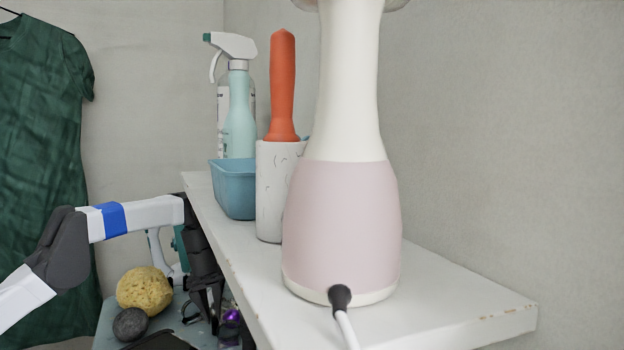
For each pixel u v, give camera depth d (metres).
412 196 0.382
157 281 0.846
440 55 0.337
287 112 0.359
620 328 0.215
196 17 1.232
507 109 0.276
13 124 1.013
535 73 0.255
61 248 0.585
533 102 0.257
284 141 0.355
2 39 0.997
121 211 0.664
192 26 1.232
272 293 0.262
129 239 1.261
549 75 0.246
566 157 0.238
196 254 0.794
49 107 1.035
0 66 0.982
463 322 0.231
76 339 1.245
